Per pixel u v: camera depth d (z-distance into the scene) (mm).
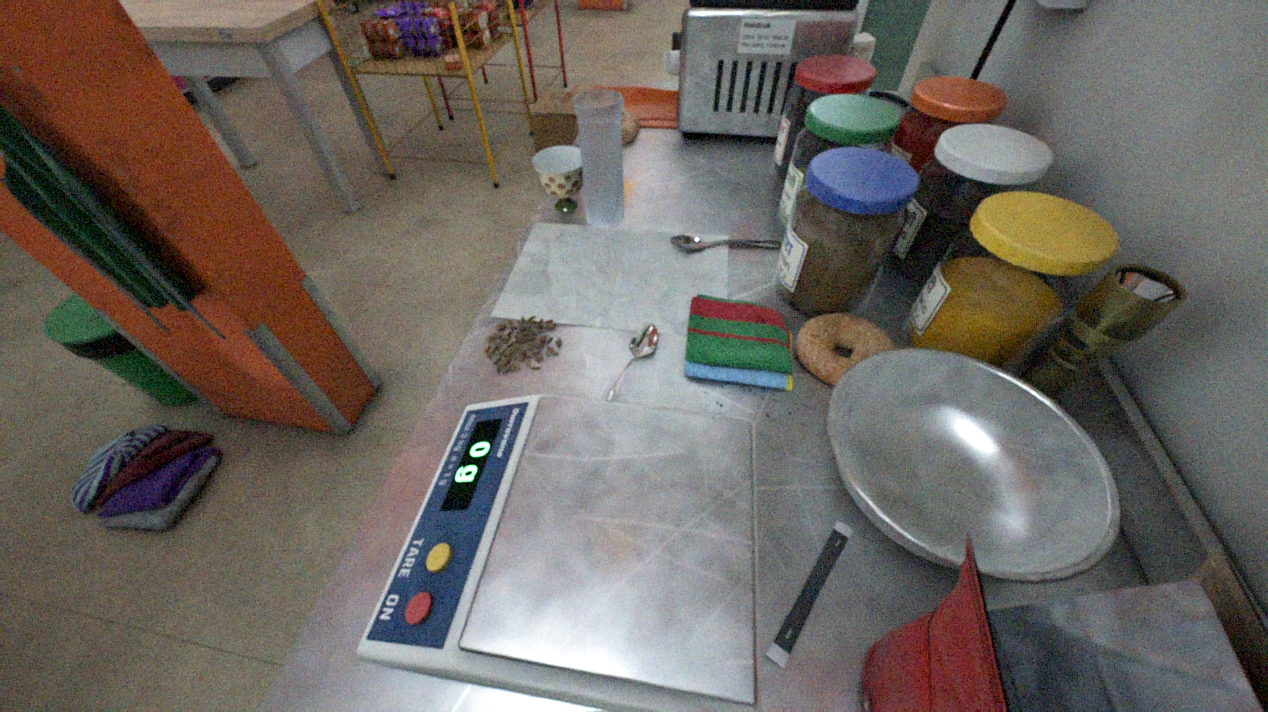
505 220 2156
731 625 260
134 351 1334
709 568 279
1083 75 469
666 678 245
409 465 403
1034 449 360
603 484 316
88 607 1138
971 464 383
